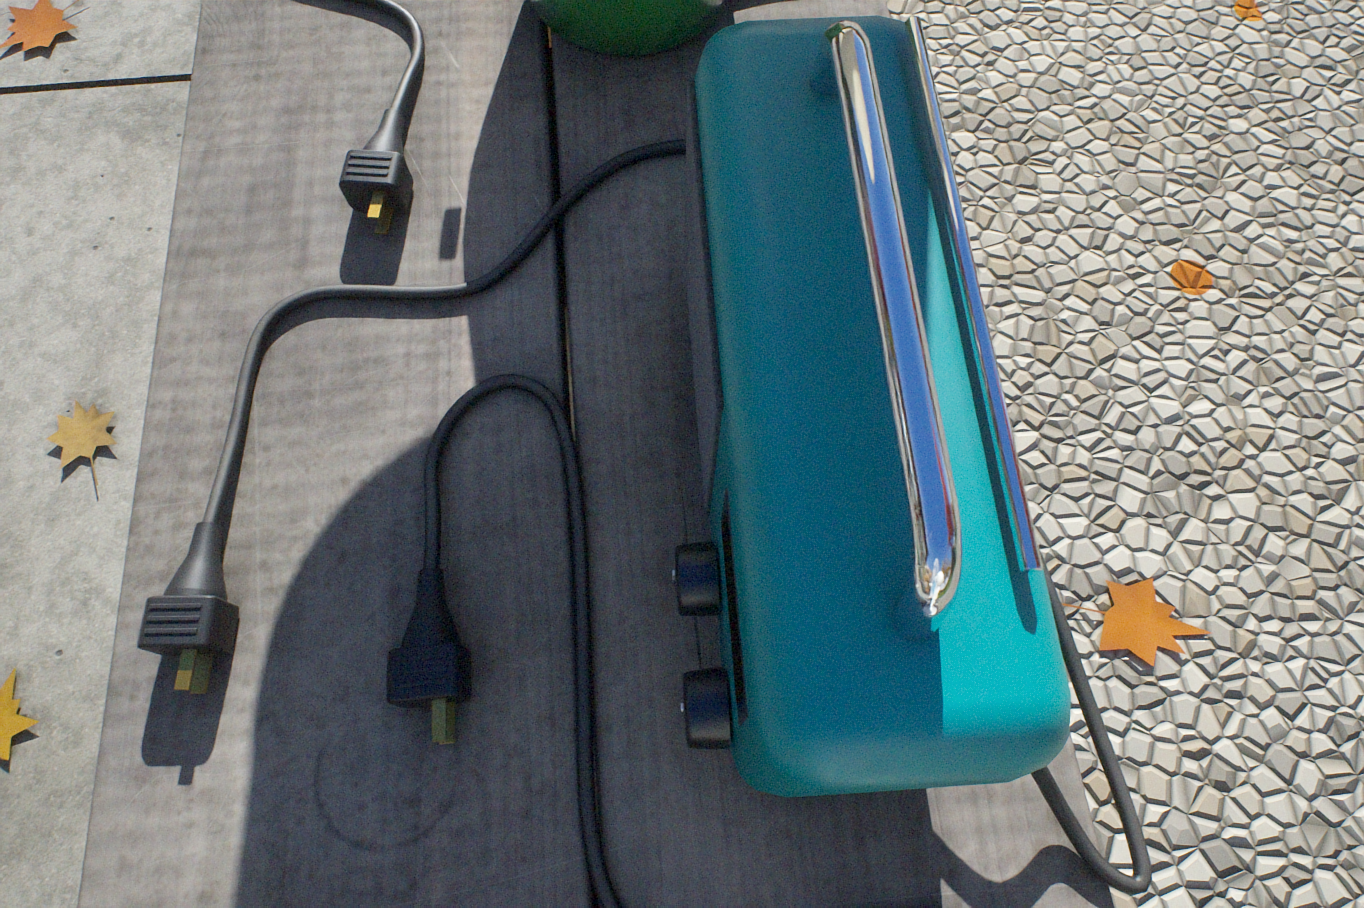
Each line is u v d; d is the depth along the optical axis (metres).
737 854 0.347
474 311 0.438
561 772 0.358
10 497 0.847
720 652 0.376
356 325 0.434
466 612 0.382
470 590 0.385
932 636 0.225
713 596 0.318
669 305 0.440
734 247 0.275
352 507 0.399
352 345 0.430
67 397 0.887
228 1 0.513
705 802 0.354
